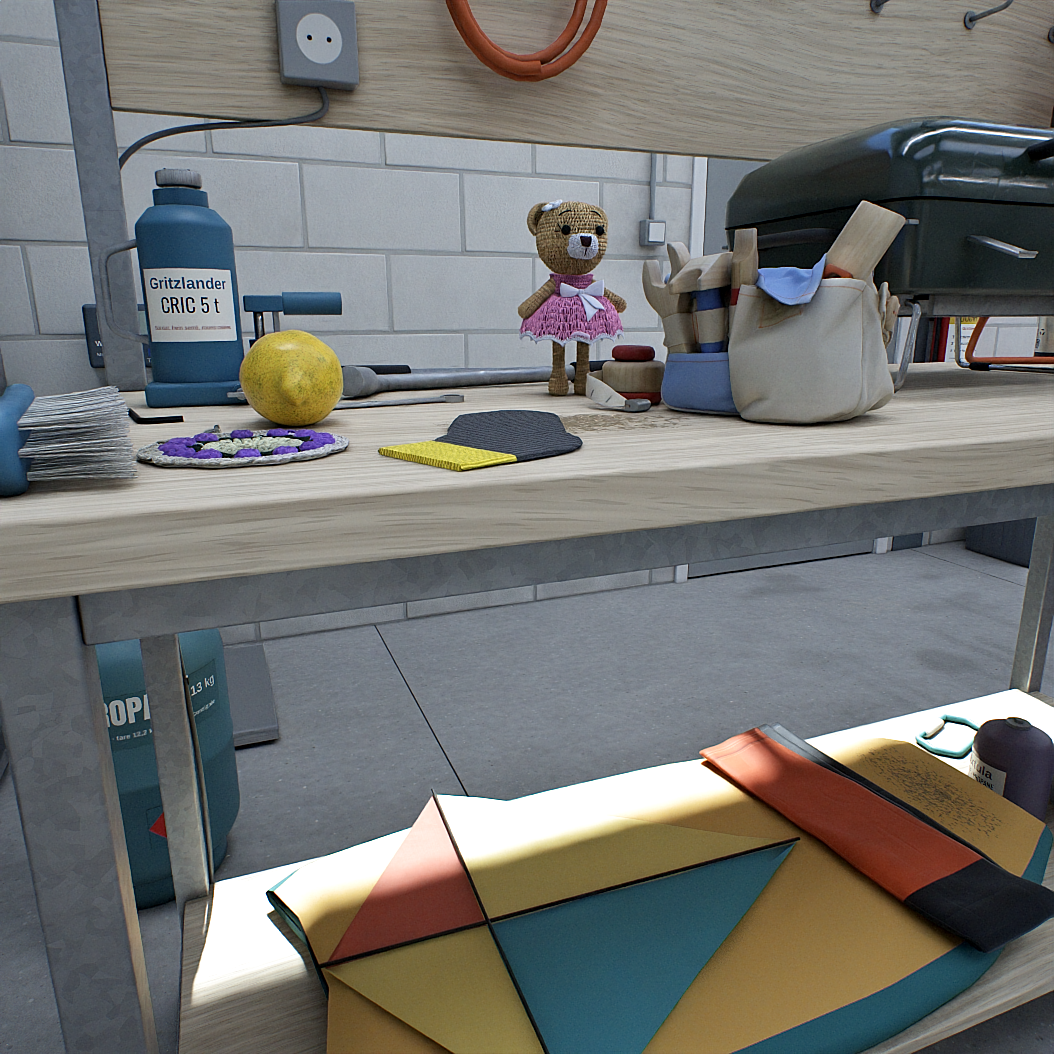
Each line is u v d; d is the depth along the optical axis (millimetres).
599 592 2776
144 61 841
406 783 1641
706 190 2564
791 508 471
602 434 550
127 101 843
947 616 2534
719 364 626
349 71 888
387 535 382
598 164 2409
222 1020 856
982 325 1211
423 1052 759
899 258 759
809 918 924
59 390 2027
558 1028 763
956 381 976
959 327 1176
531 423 573
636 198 2480
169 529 345
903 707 1947
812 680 2094
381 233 2225
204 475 414
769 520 537
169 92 855
